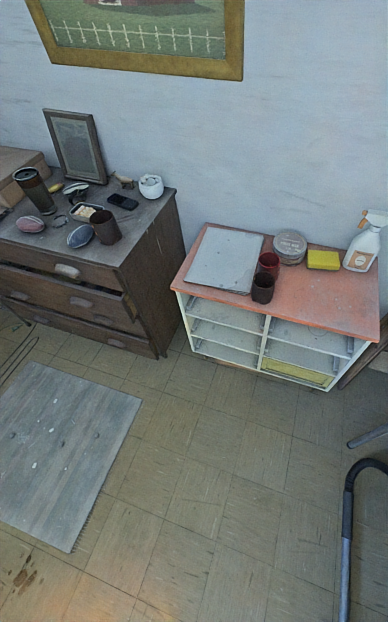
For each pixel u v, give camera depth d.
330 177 0.896
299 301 0.944
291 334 1.078
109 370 1.544
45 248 0.910
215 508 1.172
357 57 0.657
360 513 1.157
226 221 1.175
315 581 1.038
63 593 1.025
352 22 0.616
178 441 1.326
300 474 1.242
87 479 1.234
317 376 1.237
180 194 1.140
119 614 0.992
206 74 0.760
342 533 1.098
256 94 0.780
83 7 0.735
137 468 1.261
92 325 1.320
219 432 1.349
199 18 0.680
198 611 0.995
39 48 0.865
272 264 0.991
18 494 1.203
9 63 0.933
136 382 1.502
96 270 0.910
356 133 0.779
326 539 1.109
